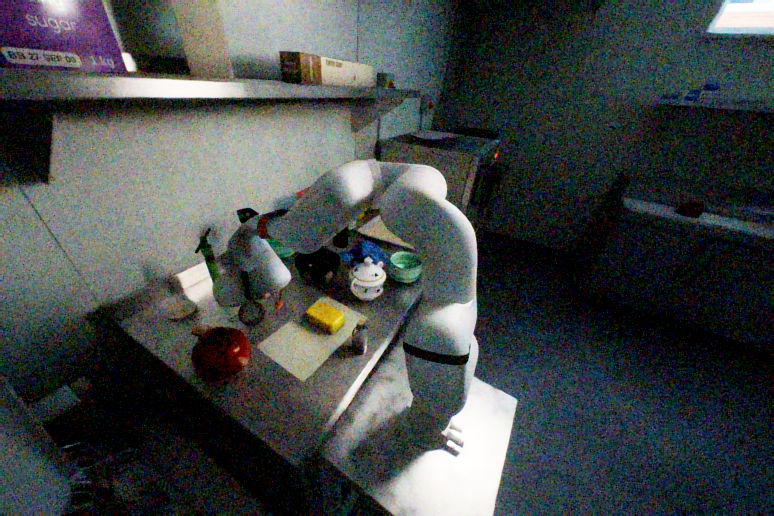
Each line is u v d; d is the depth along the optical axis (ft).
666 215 5.962
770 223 5.869
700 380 5.898
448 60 7.165
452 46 6.992
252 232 1.722
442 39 6.510
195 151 2.617
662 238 6.171
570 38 7.039
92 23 1.381
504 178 9.303
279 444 1.690
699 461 4.541
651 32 6.367
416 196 1.093
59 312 2.147
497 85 8.220
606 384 5.653
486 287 8.167
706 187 6.704
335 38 3.655
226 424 3.904
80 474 2.014
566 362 6.053
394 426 2.169
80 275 2.181
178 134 2.449
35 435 1.070
